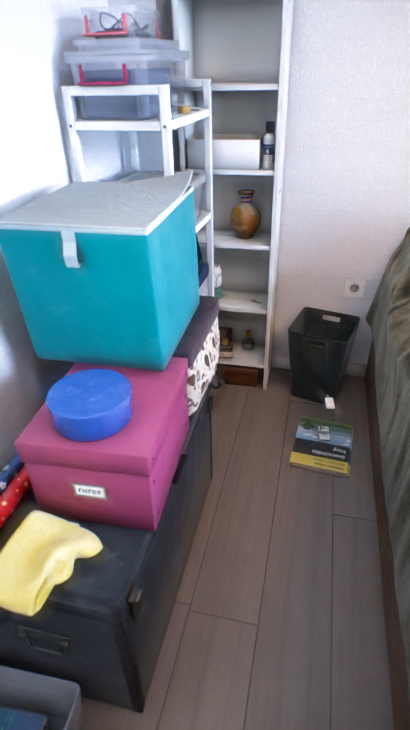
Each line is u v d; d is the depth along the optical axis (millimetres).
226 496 1654
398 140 1705
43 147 1278
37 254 983
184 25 1558
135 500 946
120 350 1095
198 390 1290
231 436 1917
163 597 1194
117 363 1123
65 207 1042
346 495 1645
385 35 1555
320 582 1375
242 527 1543
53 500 994
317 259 2005
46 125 1281
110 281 985
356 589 1355
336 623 1275
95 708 1120
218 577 1396
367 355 2190
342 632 1254
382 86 1631
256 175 1861
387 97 1644
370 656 1203
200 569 1420
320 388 2034
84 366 1134
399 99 1639
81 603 893
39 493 990
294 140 1783
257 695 1135
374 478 1675
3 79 1096
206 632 1263
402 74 1600
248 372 2158
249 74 1685
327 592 1349
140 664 1051
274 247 1813
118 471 902
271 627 1270
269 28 1600
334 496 1643
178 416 1124
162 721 1095
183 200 1127
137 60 1610
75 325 1079
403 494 1140
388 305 1695
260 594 1349
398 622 1131
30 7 1163
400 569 1083
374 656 1203
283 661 1198
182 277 1139
